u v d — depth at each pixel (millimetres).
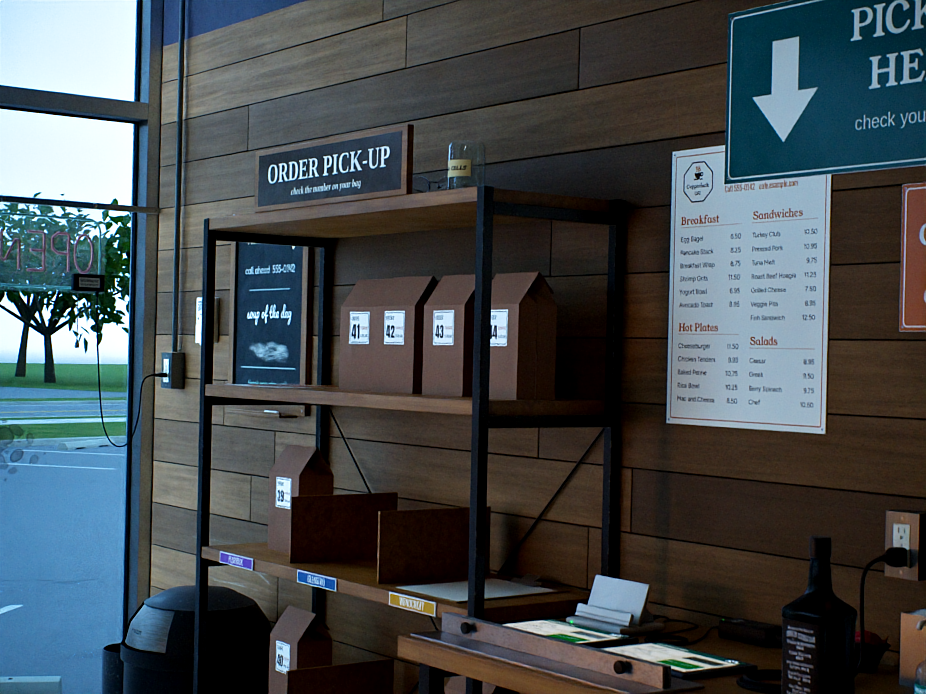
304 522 3828
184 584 4992
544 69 3600
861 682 2635
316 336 4379
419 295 3584
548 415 3261
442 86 3919
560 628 3021
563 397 3525
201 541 4095
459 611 3191
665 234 3273
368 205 3489
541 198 3268
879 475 2822
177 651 4209
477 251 3162
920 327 2755
